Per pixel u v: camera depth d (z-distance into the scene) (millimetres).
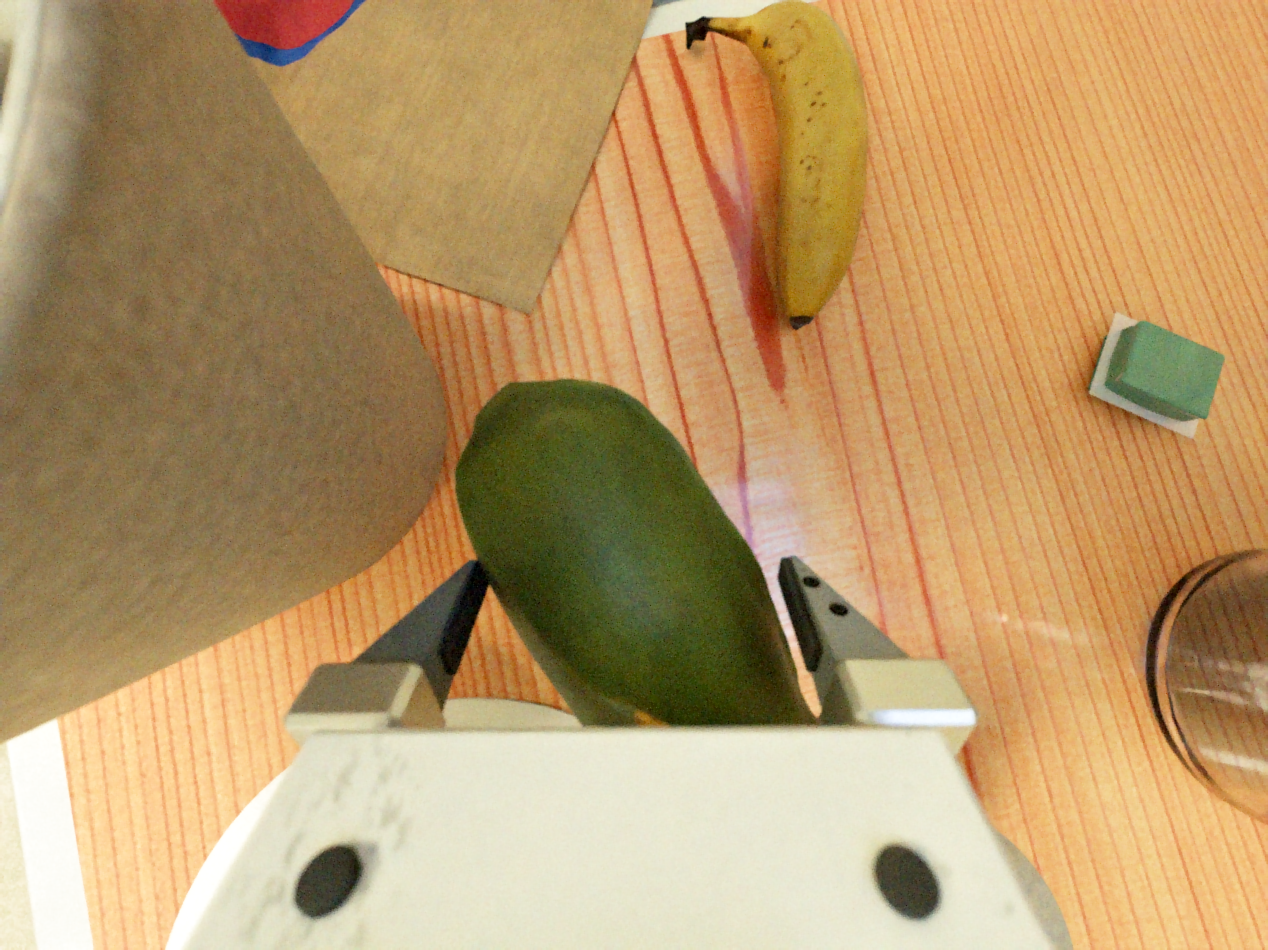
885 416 220
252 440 79
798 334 223
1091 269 232
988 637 210
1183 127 243
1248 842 205
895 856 51
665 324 220
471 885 51
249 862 53
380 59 222
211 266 63
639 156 229
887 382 222
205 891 185
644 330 220
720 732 64
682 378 218
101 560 62
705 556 102
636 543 95
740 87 236
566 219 222
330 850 52
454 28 229
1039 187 236
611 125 231
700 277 224
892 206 232
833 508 214
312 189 96
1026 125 240
